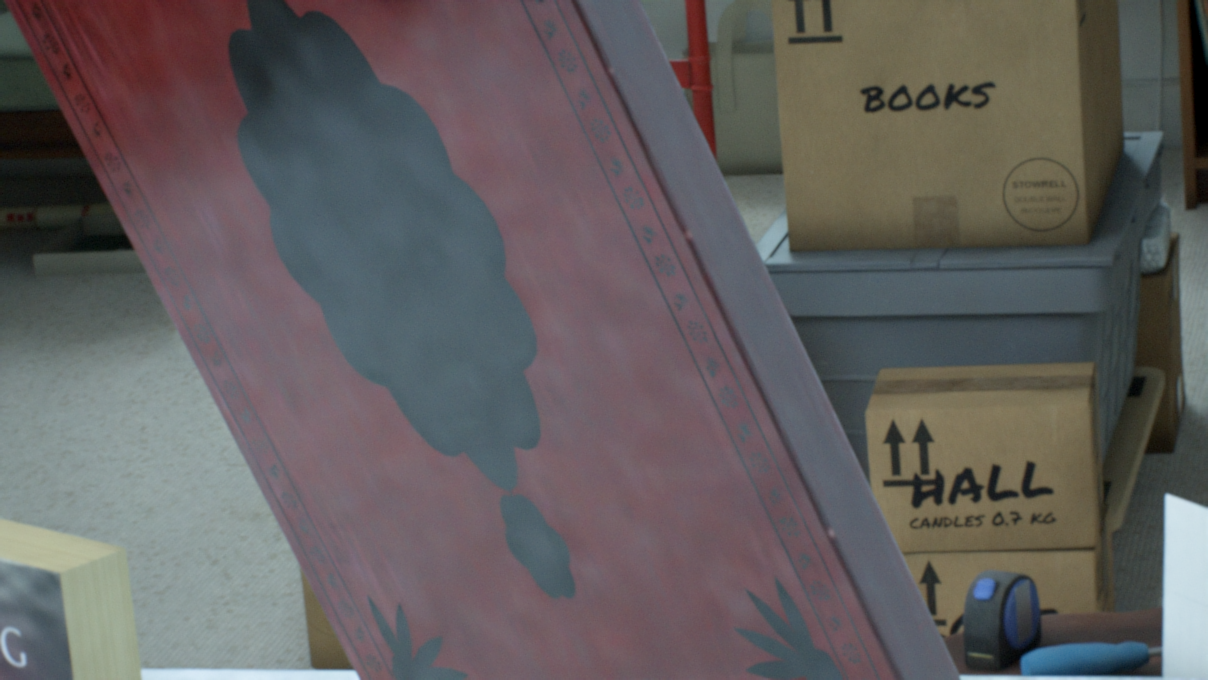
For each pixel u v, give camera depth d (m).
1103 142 4.087
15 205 6.461
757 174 6.209
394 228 0.867
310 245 0.894
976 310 3.879
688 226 0.796
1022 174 3.895
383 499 0.931
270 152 0.885
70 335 5.540
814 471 0.815
